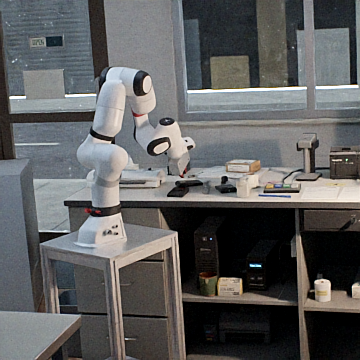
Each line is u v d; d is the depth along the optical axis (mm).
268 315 4121
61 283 5501
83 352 4006
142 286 3845
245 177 3691
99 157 3311
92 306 3939
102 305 3923
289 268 4150
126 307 3891
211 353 4055
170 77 5590
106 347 3966
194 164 5675
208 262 3893
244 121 5480
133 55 5627
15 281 4852
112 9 5598
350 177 3865
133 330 3907
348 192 3634
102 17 5629
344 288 3886
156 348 3894
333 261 4217
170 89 5608
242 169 4115
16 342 2521
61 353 2670
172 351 3924
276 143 5489
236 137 5555
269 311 4153
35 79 5898
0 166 4991
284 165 5507
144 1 5526
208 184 3889
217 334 4150
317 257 4136
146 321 3878
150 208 3750
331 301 3738
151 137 3715
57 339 2540
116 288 3233
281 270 4128
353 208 3489
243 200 3623
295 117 5449
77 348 4335
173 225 3943
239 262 4251
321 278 3864
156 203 3726
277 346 4085
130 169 4335
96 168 3345
